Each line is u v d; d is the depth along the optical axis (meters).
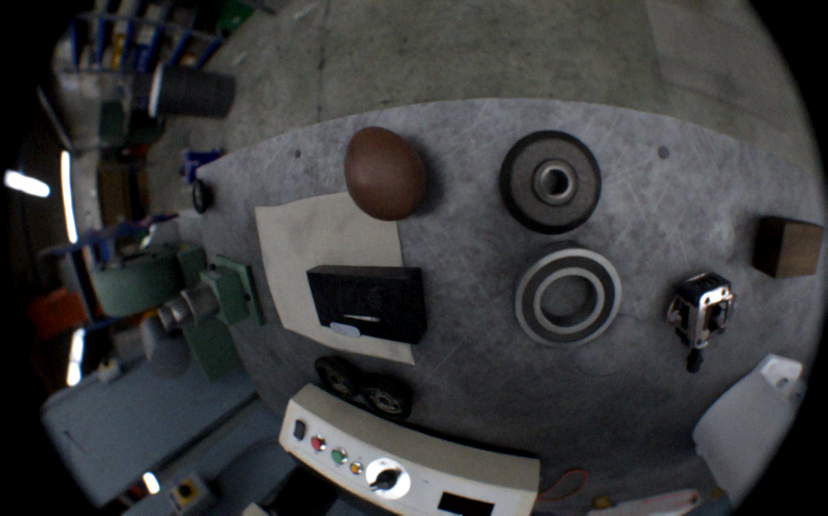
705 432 0.094
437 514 0.171
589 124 0.128
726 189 0.084
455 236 0.190
